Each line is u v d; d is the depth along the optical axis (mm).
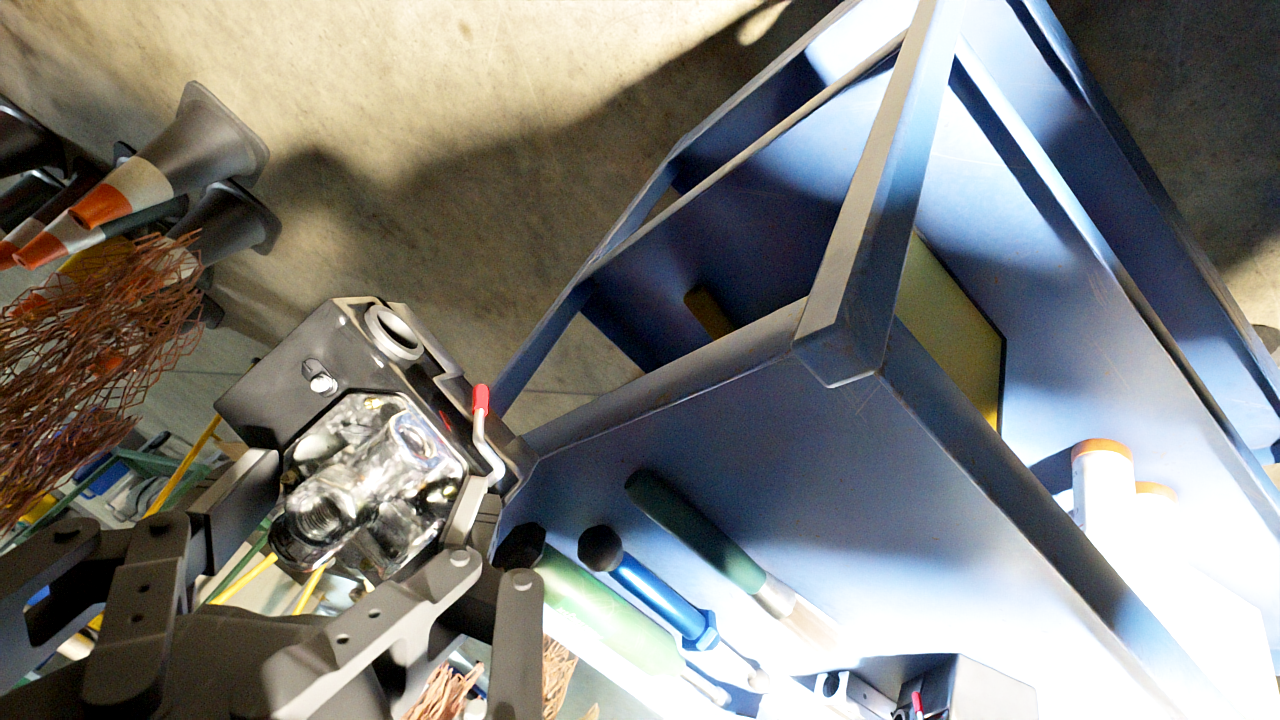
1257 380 936
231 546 195
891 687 528
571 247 1567
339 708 136
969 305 638
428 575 173
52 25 1736
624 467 449
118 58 1726
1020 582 370
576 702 4767
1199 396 592
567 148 1370
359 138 1586
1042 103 799
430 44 1322
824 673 559
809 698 612
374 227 1805
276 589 5110
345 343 223
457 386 262
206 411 3436
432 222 1698
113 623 138
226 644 145
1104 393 667
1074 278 596
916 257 598
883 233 295
